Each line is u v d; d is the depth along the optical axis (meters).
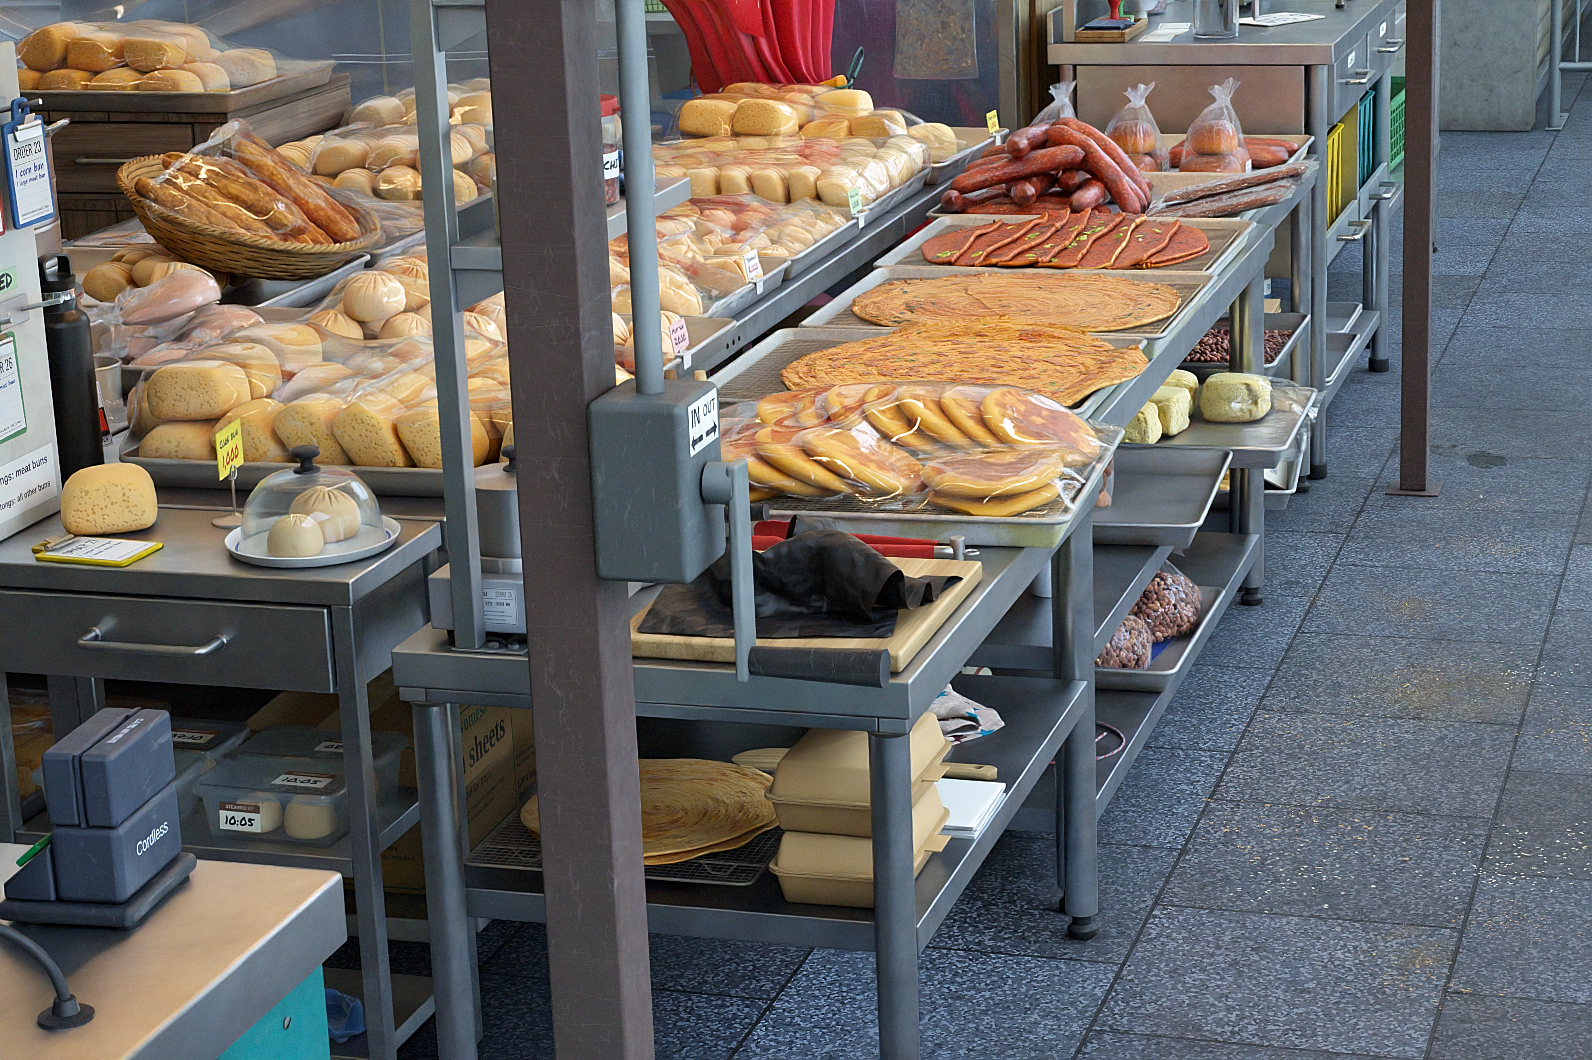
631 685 1.966
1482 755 4.700
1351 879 4.261
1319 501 6.073
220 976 1.844
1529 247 8.374
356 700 3.365
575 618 1.915
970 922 4.172
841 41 7.438
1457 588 5.501
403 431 3.614
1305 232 5.998
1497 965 3.974
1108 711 4.561
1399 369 7.096
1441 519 5.920
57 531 3.559
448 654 3.286
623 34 1.821
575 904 1.970
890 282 4.776
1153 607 4.825
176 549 3.468
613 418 1.861
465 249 3.162
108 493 3.511
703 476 1.880
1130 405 4.252
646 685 3.227
